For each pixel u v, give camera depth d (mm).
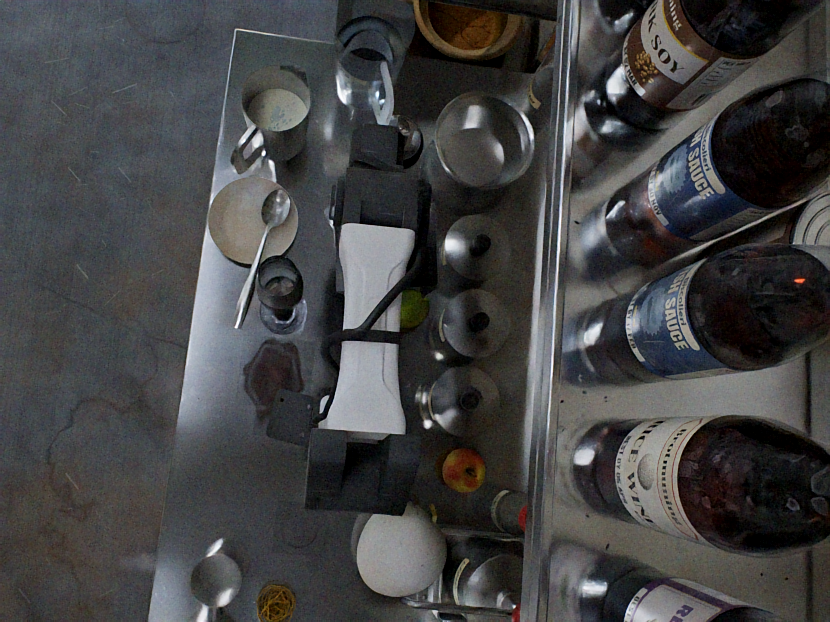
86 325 1844
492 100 1071
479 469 986
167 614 959
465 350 984
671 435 395
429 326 1064
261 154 1058
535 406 490
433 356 1057
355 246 620
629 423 485
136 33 1990
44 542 1748
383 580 905
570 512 471
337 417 578
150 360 1848
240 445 1006
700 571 474
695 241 473
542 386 480
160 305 1874
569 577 463
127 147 1934
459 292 1078
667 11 430
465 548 965
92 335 1842
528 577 463
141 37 1990
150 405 1829
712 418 380
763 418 496
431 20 1457
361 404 583
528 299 1088
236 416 1012
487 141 1120
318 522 1000
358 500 625
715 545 397
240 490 996
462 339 984
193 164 1946
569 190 491
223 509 989
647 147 521
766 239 433
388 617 989
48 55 1952
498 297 1083
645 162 519
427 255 823
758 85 540
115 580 1751
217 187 1064
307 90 984
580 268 500
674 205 451
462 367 981
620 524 473
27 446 1780
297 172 1081
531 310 1086
